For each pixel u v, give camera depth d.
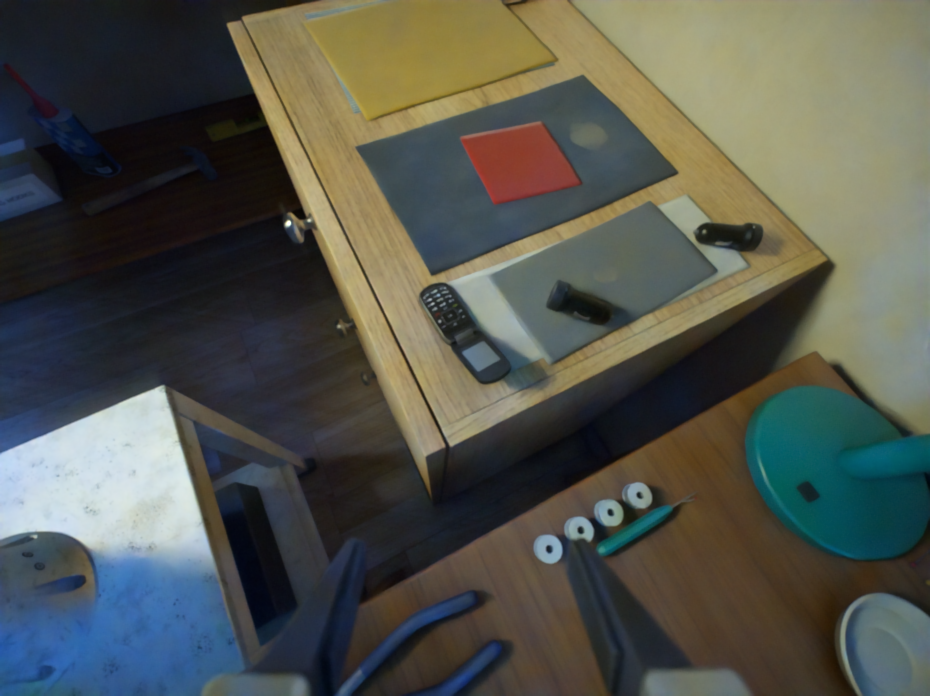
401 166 0.419
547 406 0.367
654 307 0.364
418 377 0.328
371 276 0.364
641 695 0.062
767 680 0.300
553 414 0.449
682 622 0.312
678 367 0.682
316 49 0.490
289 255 1.320
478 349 0.324
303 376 1.157
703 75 0.458
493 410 0.320
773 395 0.382
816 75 0.368
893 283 0.378
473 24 0.526
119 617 0.397
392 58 0.489
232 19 1.160
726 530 0.340
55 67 1.077
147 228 1.045
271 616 0.657
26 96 1.098
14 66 1.040
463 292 0.362
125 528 0.429
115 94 1.182
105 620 0.396
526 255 0.382
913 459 0.289
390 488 1.048
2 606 0.332
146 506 0.438
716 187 0.432
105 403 1.097
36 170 1.010
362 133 0.437
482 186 0.414
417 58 0.492
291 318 1.229
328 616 0.073
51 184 1.047
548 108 0.467
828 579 0.329
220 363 1.159
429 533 1.010
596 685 0.293
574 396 0.396
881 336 0.403
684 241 0.397
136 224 1.048
